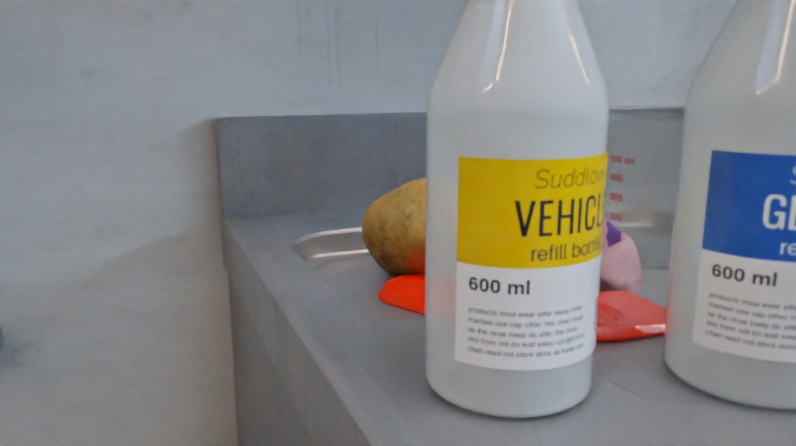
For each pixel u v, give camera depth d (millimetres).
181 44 635
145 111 635
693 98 295
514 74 252
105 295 656
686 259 303
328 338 364
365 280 550
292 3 664
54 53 599
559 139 255
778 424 280
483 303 271
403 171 725
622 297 420
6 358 636
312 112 694
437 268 285
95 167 630
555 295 268
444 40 731
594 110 260
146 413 695
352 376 319
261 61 665
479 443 265
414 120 717
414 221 508
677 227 312
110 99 623
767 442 267
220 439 730
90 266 646
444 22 726
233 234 606
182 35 634
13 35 585
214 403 719
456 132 264
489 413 281
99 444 684
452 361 285
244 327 612
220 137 648
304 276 479
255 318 520
